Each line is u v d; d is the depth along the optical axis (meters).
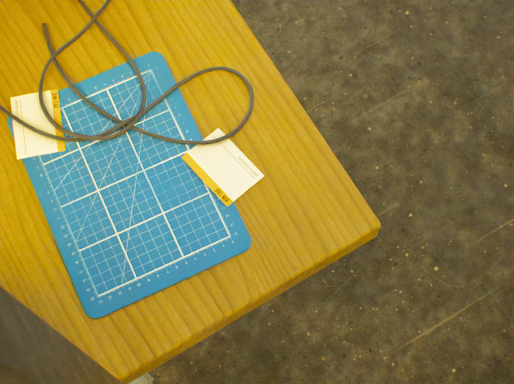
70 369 0.563
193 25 0.985
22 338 0.456
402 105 1.982
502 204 1.906
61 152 0.939
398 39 2.032
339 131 1.966
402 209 1.907
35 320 0.534
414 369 1.802
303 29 2.046
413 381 1.794
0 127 0.952
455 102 1.981
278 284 0.893
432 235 1.888
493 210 1.902
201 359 1.818
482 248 1.877
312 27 2.047
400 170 1.935
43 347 0.506
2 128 0.952
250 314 1.844
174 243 0.905
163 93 0.957
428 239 1.885
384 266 1.869
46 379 0.457
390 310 1.840
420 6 2.058
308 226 0.911
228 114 0.951
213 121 0.949
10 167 0.938
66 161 0.935
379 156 1.946
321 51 2.027
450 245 1.880
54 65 0.974
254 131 0.944
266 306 1.849
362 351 1.815
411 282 1.857
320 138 0.940
